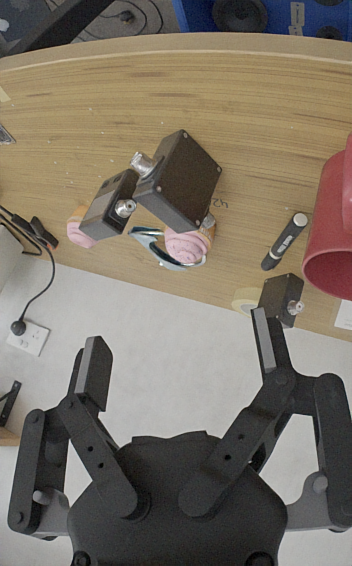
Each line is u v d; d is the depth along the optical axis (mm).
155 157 290
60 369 763
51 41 433
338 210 216
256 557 89
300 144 252
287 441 596
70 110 306
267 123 246
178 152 279
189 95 247
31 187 502
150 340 741
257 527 95
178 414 665
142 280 750
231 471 106
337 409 115
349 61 171
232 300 605
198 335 721
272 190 321
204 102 248
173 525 102
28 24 951
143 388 703
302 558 499
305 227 355
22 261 921
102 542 103
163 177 268
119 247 613
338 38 687
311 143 247
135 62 230
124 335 760
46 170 436
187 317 742
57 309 829
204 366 692
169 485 114
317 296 503
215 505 100
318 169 270
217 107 249
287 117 232
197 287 664
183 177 283
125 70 241
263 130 254
